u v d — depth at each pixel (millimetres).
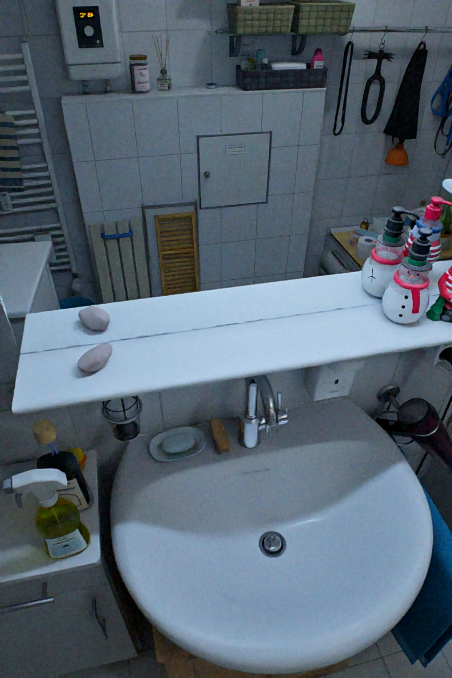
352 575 940
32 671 1254
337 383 1062
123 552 898
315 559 1020
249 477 1085
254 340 845
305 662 764
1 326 848
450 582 1000
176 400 1079
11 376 925
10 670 1216
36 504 996
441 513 1520
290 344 837
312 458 1103
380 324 883
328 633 789
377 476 1067
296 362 801
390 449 1090
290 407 1188
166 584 875
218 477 1063
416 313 851
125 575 868
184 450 1068
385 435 1123
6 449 1051
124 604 1224
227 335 856
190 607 844
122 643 1266
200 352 819
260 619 852
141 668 1461
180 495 1038
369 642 791
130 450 1085
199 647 776
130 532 931
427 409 1102
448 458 1167
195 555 992
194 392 1076
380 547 962
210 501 1064
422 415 1099
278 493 1102
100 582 1010
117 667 1462
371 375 1190
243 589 957
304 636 788
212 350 823
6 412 981
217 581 959
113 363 796
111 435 1103
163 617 808
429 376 1252
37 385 754
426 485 1587
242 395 1122
